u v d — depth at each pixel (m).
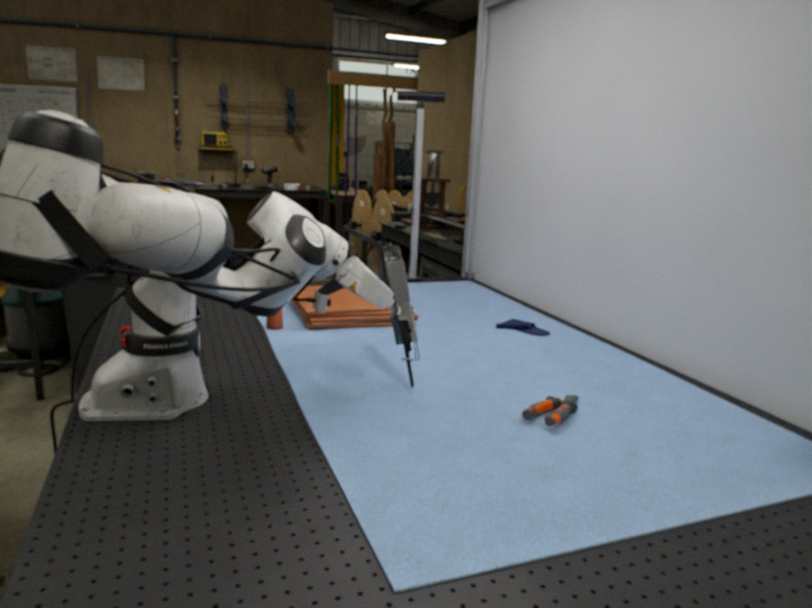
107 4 5.611
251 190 5.833
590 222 1.685
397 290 1.209
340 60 11.316
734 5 1.214
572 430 1.072
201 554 0.710
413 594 0.661
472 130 2.260
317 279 6.234
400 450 0.975
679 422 1.121
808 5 1.068
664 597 0.669
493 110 2.162
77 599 0.628
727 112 1.245
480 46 2.171
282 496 0.838
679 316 1.397
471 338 1.587
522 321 1.763
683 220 1.372
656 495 0.871
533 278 1.971
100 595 0.636
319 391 1.199
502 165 2.122
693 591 0.679
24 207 0.680
